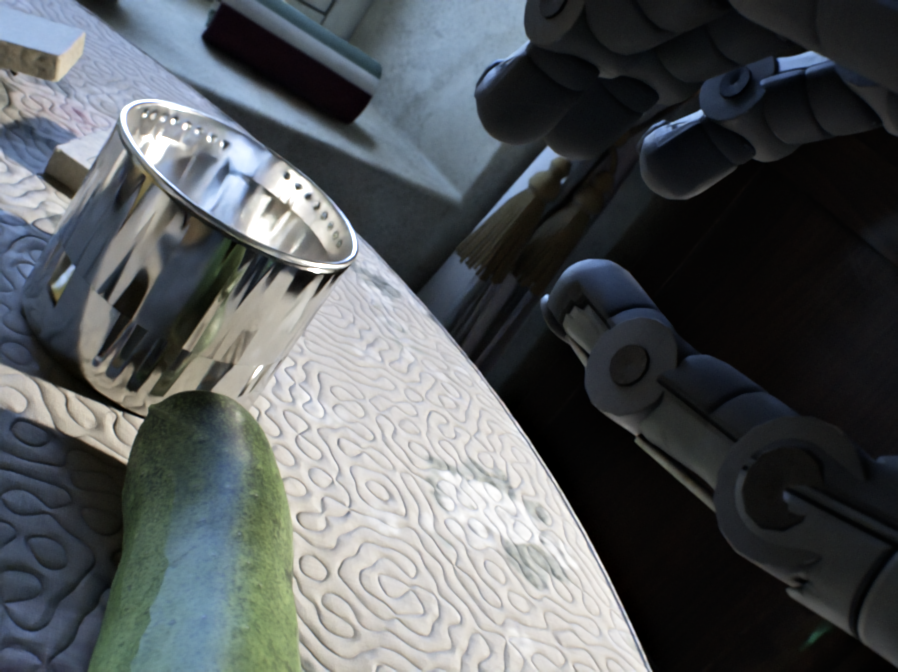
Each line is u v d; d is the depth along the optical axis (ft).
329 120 4.009
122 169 0.960
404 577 1.081
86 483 0.904
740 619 3.952
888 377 3.769
